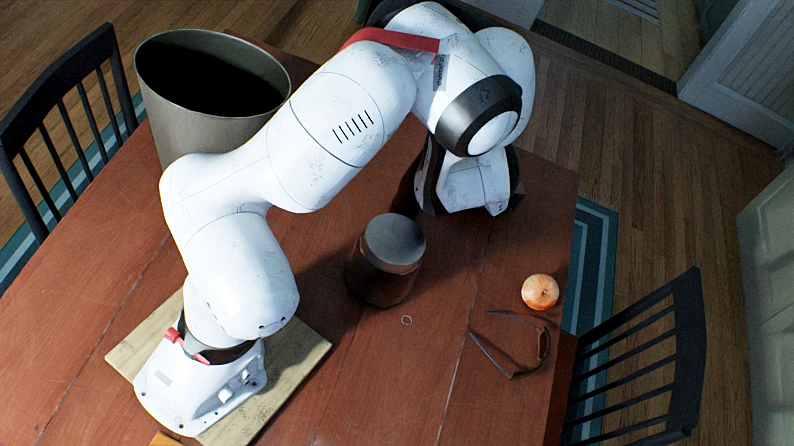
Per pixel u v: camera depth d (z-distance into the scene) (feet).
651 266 7.965
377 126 1.964
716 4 11.858
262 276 2.106
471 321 3.778
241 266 2.098
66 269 3.259
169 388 2.789
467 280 3.957
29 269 3.193
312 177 2.018
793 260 7.257
